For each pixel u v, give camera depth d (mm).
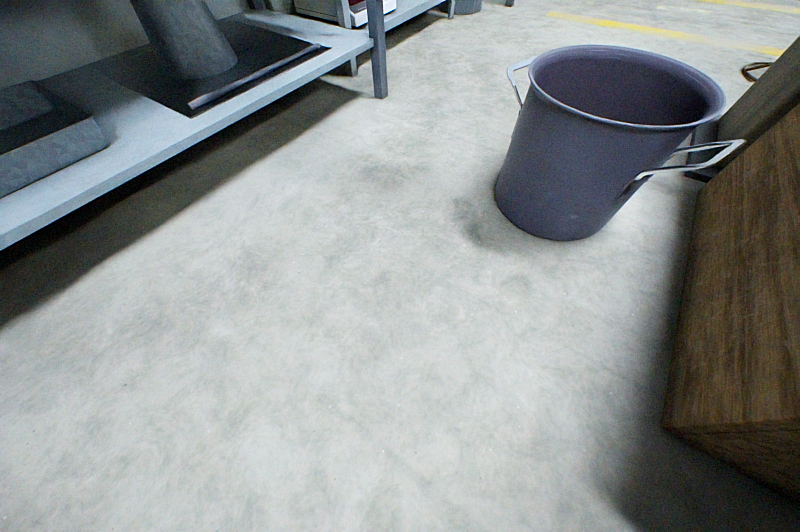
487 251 639
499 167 805
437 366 499
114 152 566
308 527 383
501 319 546
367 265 622
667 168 442
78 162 550
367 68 1184
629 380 481
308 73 756
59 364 512
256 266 626
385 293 582
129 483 413
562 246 643
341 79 1131
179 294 589
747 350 374
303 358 511
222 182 788
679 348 492
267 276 611
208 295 587
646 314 547
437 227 681
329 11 1099
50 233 691
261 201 742
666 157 476
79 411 468
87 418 462
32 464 428
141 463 426
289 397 474
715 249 544
